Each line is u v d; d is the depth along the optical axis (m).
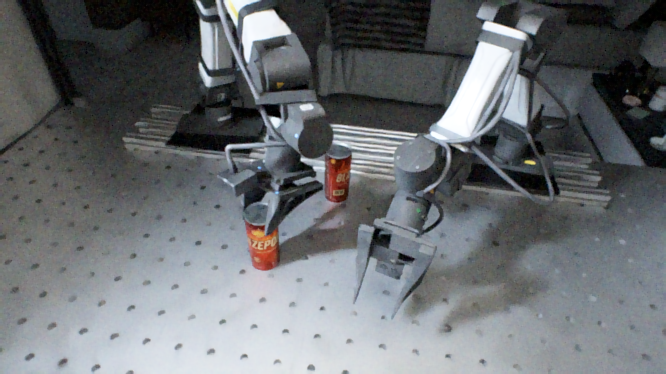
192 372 0.613
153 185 0.912
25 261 0.748
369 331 0.674
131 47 3.473
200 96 0.930
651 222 0.891
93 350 0.631
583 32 2.533
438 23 2.485
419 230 0.606
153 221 0.833
